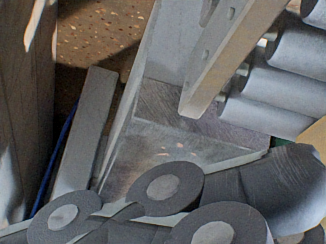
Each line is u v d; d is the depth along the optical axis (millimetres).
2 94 1166
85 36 1775
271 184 96
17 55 1214
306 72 445
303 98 499
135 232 94
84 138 1195
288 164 97
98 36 1757
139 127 659
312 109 507
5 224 1856
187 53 689
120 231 96
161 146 706
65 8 1641
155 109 644
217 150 676
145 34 758
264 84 493
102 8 1598
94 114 1217
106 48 1820
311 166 97
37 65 1572
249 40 433
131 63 1883
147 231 94
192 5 714
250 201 96
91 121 1211
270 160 99
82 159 1178
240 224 87
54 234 103
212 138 647
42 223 108
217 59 472
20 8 1104
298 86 495
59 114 2504
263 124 565
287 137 578
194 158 723
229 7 459
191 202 97
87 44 1822
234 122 570
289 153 99
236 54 457
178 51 687
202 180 101
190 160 734
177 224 92
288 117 562
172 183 102
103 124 1215
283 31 428
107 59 1893
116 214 101
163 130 651
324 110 506
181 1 712
